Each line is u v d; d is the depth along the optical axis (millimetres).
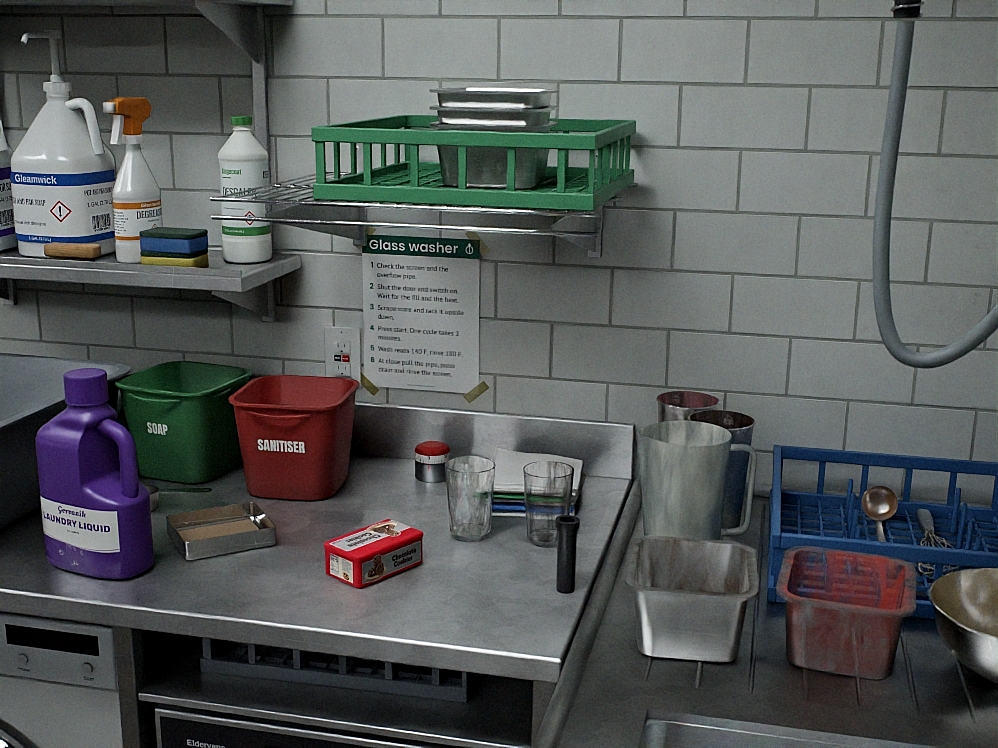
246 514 1898
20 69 2205
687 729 1364
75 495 1662
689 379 2059
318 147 1668
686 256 2007
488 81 2012
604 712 1360
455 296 2116
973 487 1993
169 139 2171
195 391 2196
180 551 1764
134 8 2124
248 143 2001
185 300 2248
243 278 1927
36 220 2043
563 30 1961
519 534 1863
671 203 1991
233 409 2095
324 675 1709
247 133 2009
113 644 1707
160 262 1958
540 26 1968
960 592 1535
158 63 2139
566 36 1962
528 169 1729
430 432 2177
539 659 1484
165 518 1909
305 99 2093
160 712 1695
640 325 2055
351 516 1927
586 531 1878
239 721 1668
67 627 1716
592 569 1739
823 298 1972
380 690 1696
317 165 1675
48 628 1725
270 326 2219
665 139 1967
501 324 2113
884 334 1260
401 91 2049
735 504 1869
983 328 1217
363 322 2173
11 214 2138
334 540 1703
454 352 2143
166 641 1857
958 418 1970
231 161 1993
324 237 2149
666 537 1600
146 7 2118
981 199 1877
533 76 1991
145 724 1721
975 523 1900
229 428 2094
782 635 1547
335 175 1749
